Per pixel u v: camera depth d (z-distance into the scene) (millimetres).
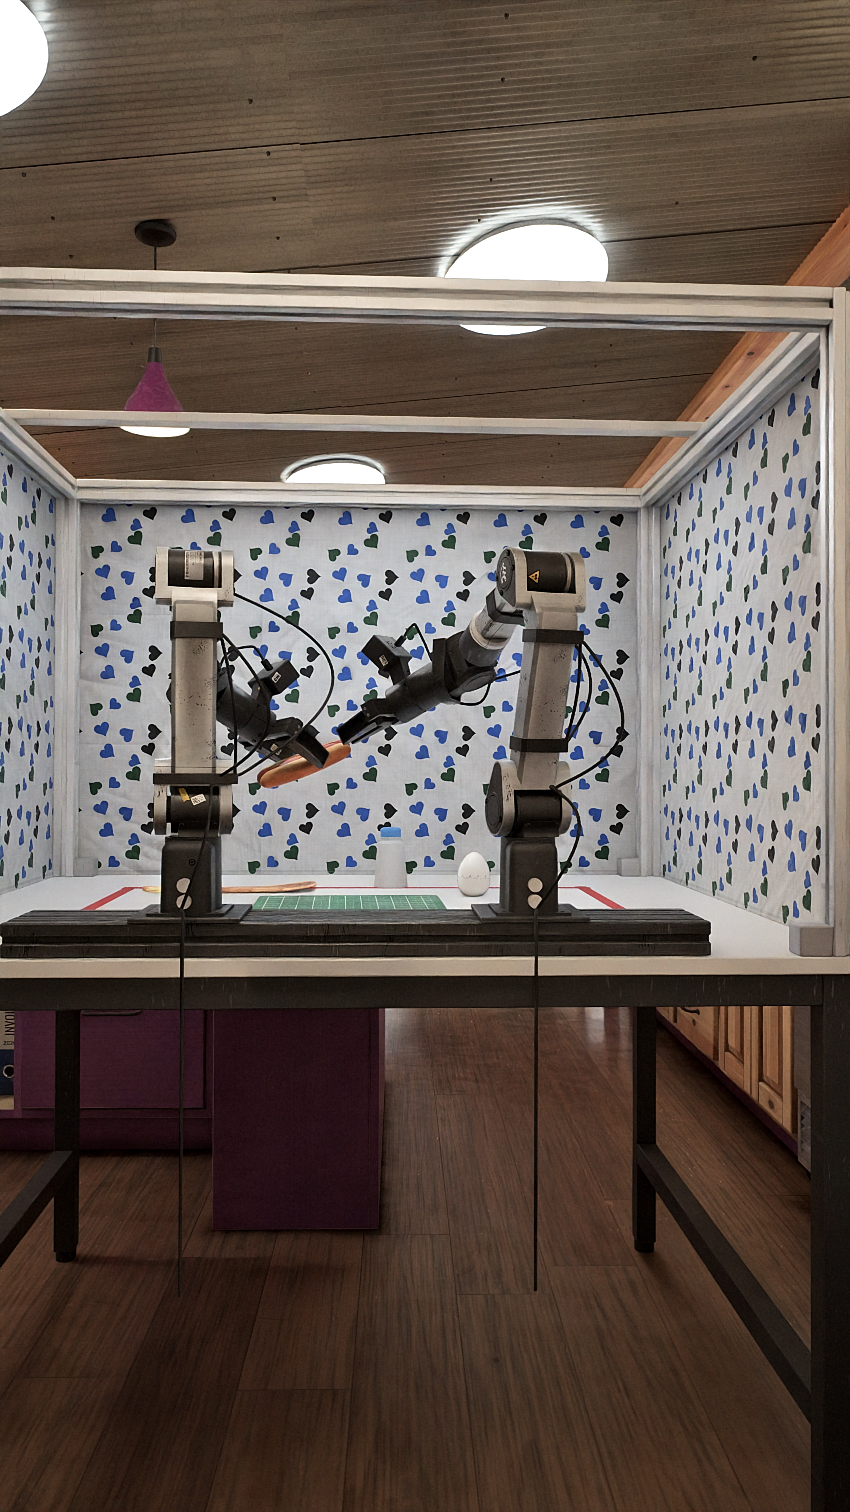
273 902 1730
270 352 4157
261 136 2754
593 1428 1596
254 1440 1565
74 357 4014
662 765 2180
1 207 2960
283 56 2463
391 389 4682
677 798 2071
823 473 1306
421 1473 1493
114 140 2711
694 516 1968
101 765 2186
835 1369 1273
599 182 3149
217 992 1246
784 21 2515
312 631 2209
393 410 4967
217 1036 2278
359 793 2209
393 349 4235
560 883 2059
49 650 2113
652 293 1269
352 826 2208
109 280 1240
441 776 2217
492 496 2198
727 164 3107
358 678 2212
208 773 1284
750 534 1674
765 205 3387
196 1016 2676
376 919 1282
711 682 1864
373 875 2196
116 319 3731
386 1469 1501
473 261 3403
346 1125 2281
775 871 1563
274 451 5429
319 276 1251
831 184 3296
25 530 1965
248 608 2204
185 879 1246
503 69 2577
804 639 1461
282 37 2399
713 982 1272
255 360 4220
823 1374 1273
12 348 3881
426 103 2690
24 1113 2682
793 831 1496
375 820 2210
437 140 2853
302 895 1825
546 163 3018
